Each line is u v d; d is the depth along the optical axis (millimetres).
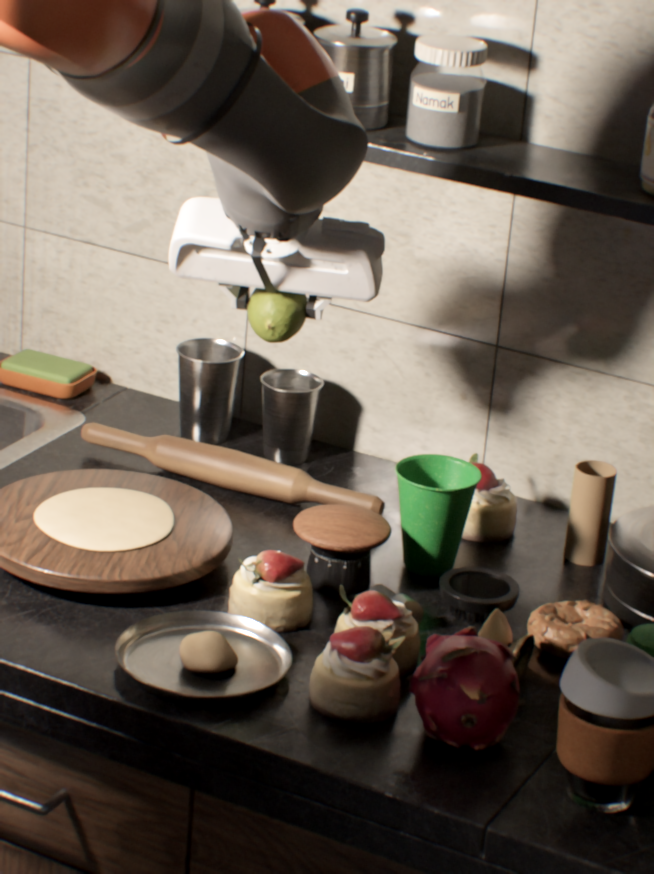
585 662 1813
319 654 2059
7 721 2022
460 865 1839
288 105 1849
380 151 2230
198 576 2135
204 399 2452
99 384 2616
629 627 2159
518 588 2149
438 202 2359
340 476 2431
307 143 1874
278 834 1949
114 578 2090
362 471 2448
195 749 1931
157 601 2129
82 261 2595
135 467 2409
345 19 2342
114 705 1957
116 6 1607
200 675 2001
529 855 1804
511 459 2415
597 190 2146
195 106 1802
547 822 1829
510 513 2311
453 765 1899
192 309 2545
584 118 2254
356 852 1916
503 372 2387
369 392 2471
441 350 2413
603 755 1813
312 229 2085
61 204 2583
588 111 2250
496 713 1890
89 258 2589
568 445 2378
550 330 2345
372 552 2265
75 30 1592
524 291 2345
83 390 2580
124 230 2554
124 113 1797
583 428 2364
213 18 1773
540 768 1907
